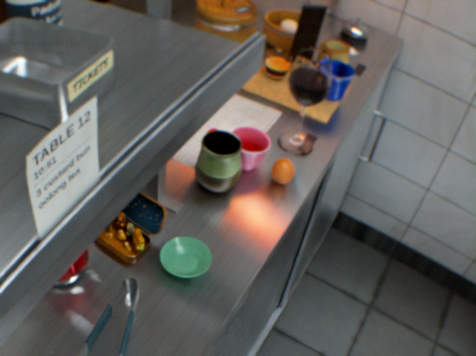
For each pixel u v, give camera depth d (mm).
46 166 339
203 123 530
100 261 867
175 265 859
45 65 546
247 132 964
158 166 488
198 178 928
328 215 1642
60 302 825
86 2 642
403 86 1475
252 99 1111
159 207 850
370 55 1258
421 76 1408
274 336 1857
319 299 1941
